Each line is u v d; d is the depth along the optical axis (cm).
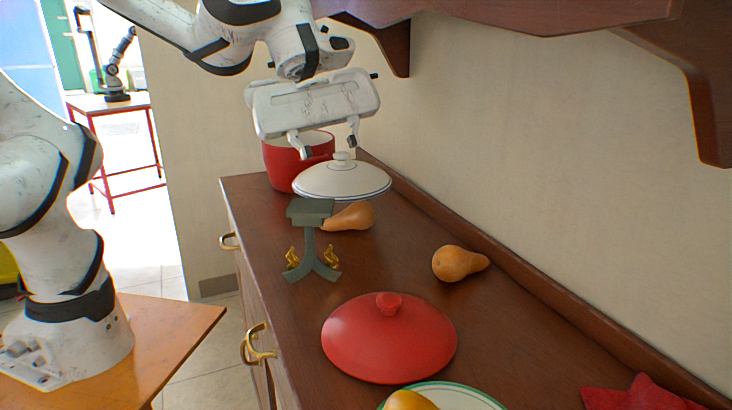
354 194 89.9
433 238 98.5
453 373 62.2
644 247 59.9
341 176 92.7
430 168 108.9
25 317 74.0
